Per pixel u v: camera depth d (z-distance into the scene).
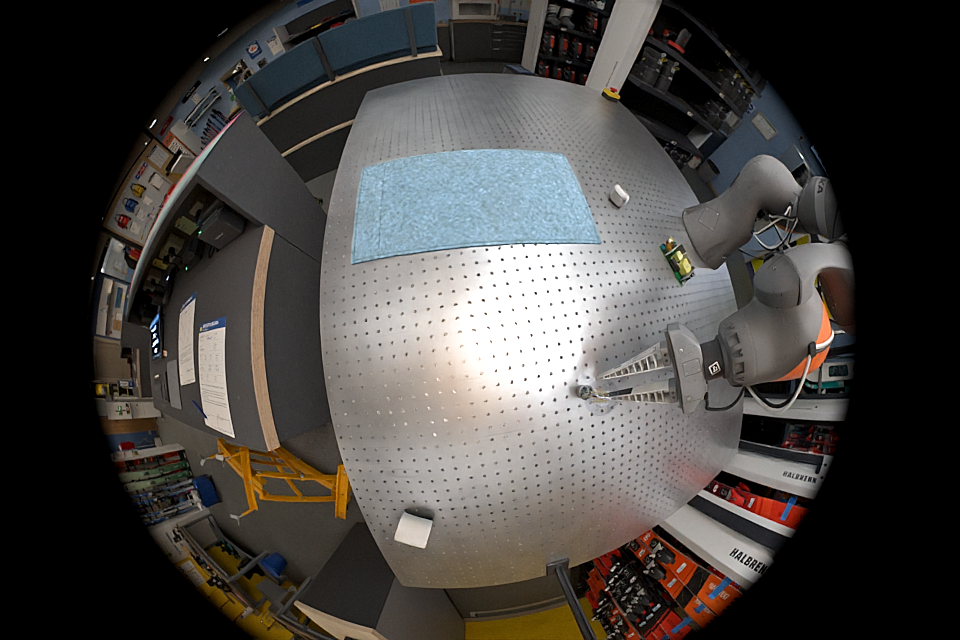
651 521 0.303
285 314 0.421
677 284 0.403
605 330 0.385
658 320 0.389
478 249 0.407
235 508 0.842
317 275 0.582
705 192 1.461
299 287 0.487
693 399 0.186
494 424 0.360
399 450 0.351
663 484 0.324
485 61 1.825
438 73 0.777
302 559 0.818
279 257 0.403
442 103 0.500
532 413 0.363
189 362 0.278
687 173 1.492
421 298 0.393
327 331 0.383
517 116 0.486
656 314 0.391
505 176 0.433
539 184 0.431
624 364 0.284
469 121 0.477
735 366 0.125
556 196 0.426
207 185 0.140
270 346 0.355
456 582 0.288
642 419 0.356
